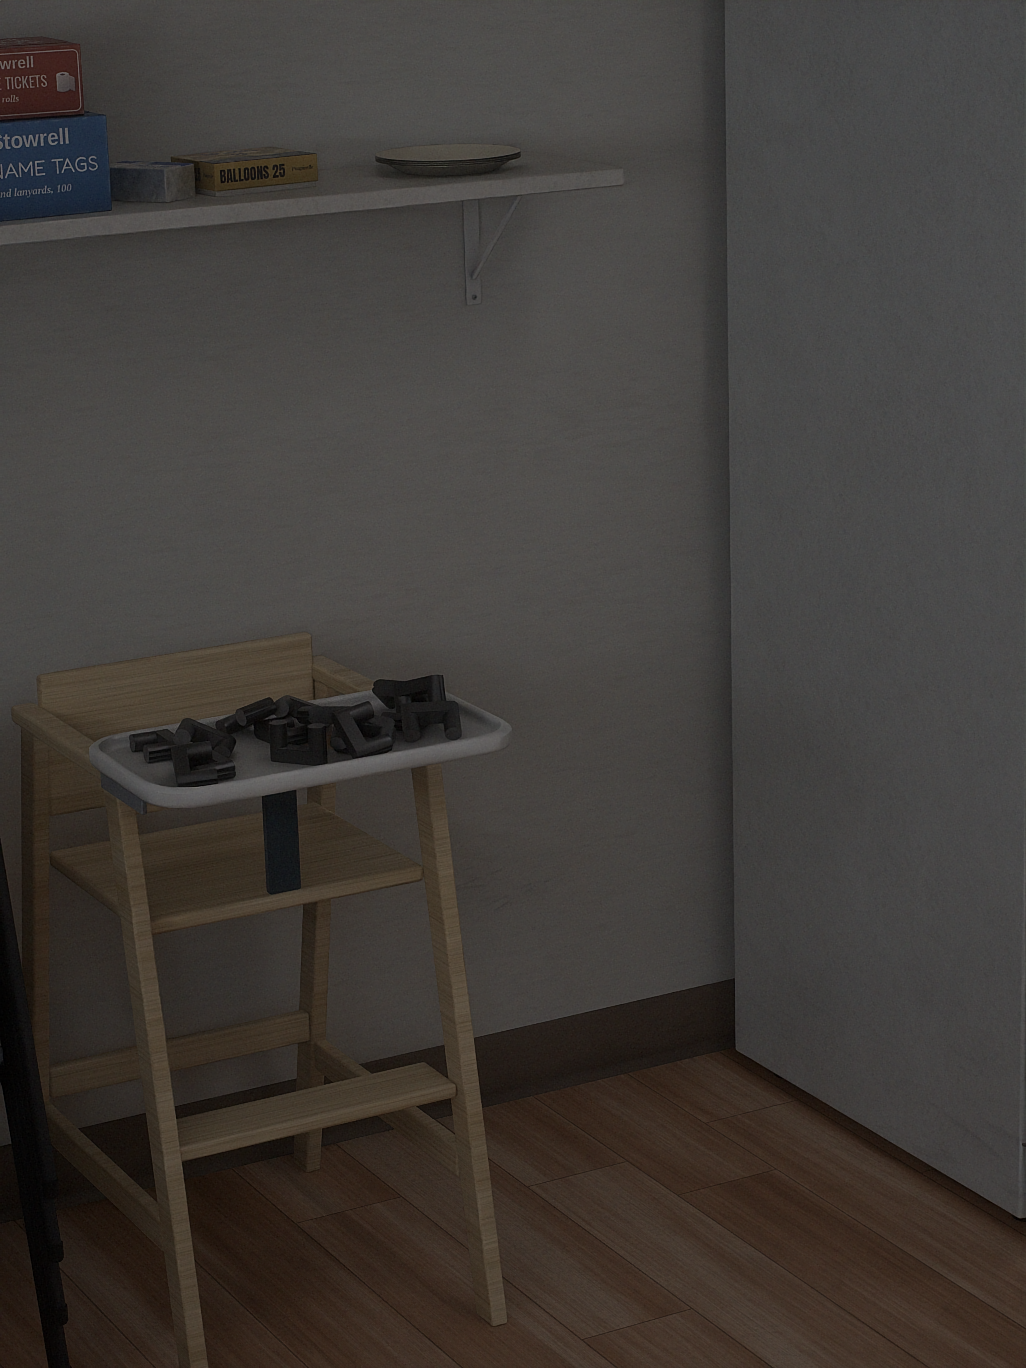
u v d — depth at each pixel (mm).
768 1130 4387
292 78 4025
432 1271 4002
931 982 4128
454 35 4117
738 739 4456
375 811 4316
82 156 3703
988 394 3831
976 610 3919
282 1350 3812
